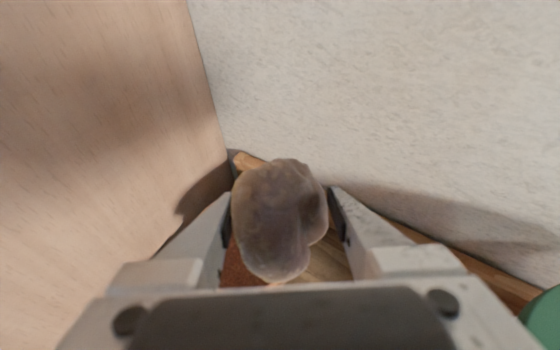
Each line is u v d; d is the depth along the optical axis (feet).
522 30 0.457
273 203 0.373
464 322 0.165
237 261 0.991
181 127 0.967
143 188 0.929
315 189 0.445
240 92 0.944
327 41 0.653
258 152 1.131
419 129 0.675
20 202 0.639
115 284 0.228
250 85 0.894
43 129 0.622
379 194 0.907
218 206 0.388
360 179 0.908
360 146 0.814
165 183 1.007
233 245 1.027
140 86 0.778
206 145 1.118
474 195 0.715
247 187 0.371
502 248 0.780
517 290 0.781
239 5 0.718
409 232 0.904
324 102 0.778
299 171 0.437
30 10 0.529
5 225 0.631
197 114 1.008
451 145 0.658
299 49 0.708
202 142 1.091
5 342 0.736
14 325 0.739
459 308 0.168
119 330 0.164
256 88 0.888
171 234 1.149
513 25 0.459
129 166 0.850
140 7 0.696
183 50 0.852
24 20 0.527
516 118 0.547
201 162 1.133
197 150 1.084
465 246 0.853
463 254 0.852
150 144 0.884
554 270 0.735
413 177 0.784
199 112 1.013
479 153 0.634
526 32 0.456
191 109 0.974
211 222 0.342
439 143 0.671
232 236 1.043
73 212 0.756
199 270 0.245
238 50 0.823
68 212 0.744
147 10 0.714
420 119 0.657
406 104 0.651
